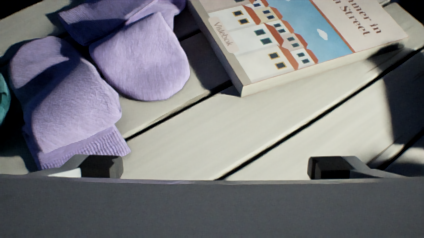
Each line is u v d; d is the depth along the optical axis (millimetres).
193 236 57
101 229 58
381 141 383
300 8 457
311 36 432
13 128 374
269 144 378
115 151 358
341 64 430
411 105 409
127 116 387
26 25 452
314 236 56
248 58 410
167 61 416
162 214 64
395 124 394
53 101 355
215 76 418
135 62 408
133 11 432
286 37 429
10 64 409
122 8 439
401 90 420
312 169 124
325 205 66
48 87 374
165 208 66
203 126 384
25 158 357
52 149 344
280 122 390
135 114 389
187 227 60
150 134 377
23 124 377
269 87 410
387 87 421
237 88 406
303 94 410
